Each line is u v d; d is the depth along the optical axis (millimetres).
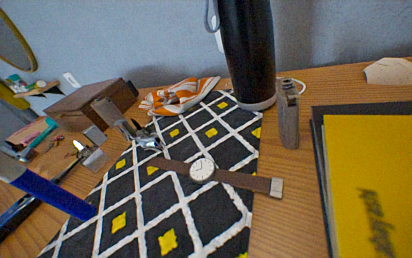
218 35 343
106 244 183
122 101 466
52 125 880
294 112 164
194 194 194
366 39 286
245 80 235
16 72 1111
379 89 227
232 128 261
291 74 333
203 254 145
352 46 300
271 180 174
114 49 564
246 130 247
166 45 466
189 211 180
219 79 427
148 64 546
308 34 315
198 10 367
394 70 223
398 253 84
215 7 195
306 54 339
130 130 271
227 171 200
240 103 275
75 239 201
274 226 147
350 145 136
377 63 237
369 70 244
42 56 808
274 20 322
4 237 245
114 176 267
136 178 247
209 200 182
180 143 276
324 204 145
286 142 196
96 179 283
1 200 334
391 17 257
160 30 441
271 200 164
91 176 295
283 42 341
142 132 252
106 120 397
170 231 170
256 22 188
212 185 195
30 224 253
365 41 289
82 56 670
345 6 270
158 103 365
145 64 552
